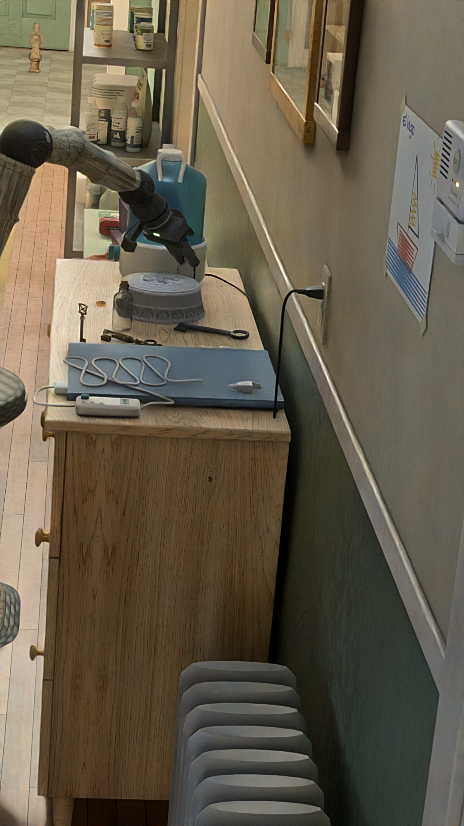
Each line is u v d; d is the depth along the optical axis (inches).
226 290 148.56
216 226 187.89
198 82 220.33
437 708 71.95
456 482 70.57
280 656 120.31
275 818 85.28
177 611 120.01
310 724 105.48
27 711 145.03
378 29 93.89
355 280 97.25
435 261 76.62
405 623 79.17
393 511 83.22
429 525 75.18
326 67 107.83
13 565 172.41
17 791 133.22
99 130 280.49
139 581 119.01
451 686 66.85
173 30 266.25
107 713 122.24
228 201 175.48
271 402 118.94
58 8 526.77
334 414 100.04
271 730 93.15
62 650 120.30
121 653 120.75
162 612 119.94
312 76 114.69
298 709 97.94
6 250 291.48
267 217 141.00
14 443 205.06
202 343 133.08
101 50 273.82
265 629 121.04
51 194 336.78
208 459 116.40
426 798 70.18
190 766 90.65
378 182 91.59
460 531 69.46
